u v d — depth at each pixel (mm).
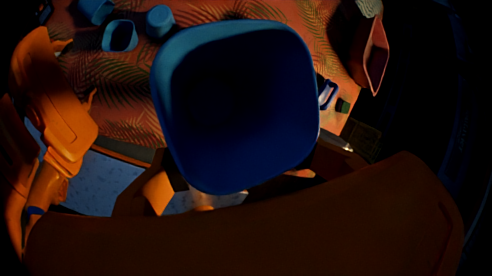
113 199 460
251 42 64
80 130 123
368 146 1583
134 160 480
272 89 89
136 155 911
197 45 52
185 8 258
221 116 147
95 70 225
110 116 299
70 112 105
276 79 81
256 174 68
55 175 254
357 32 451
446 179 1423
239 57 85
